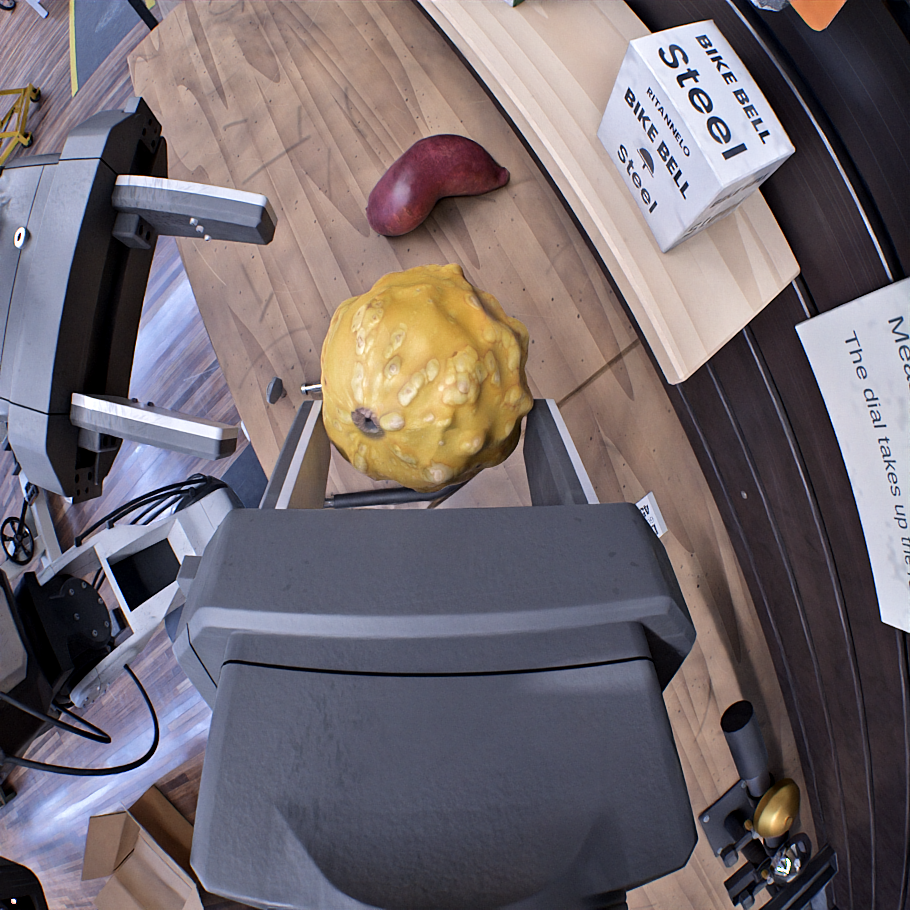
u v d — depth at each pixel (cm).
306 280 50.1
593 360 49.1
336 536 8.4
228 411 138.1
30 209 9.0
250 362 50.3
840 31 9.5
